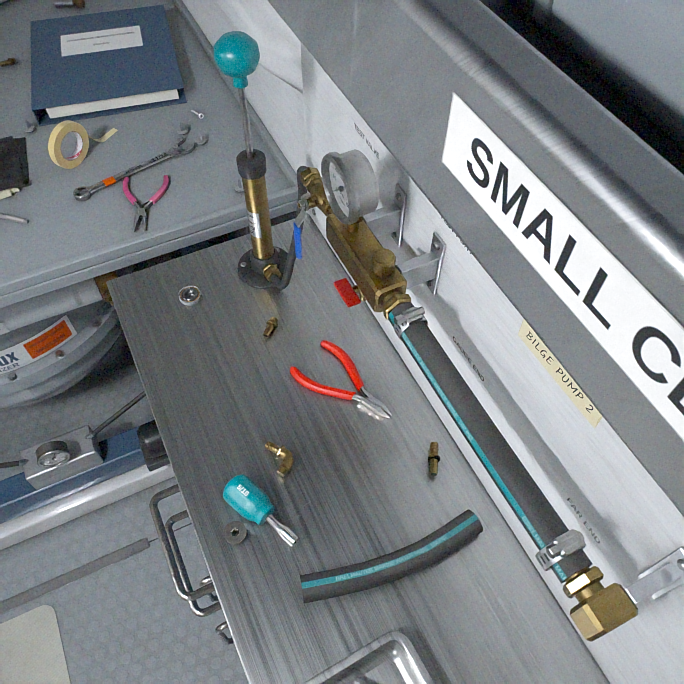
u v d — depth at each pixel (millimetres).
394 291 598
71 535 1572
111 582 1509
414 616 649
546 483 585
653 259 76
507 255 105
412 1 105
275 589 663
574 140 84
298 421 776
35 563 1533
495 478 501
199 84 1195
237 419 777
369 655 613
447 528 675
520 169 93
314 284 900
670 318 77
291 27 158
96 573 1520
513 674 620
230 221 992
